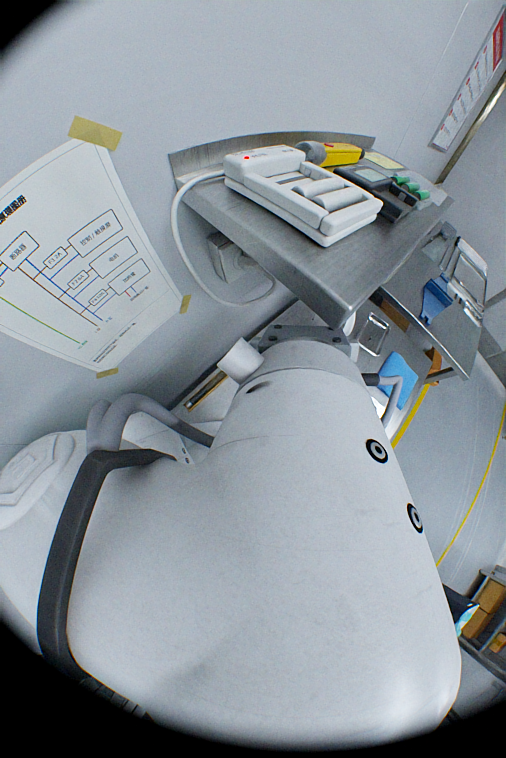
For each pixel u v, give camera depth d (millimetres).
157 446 171
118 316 202
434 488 1139
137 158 97
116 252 147
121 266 164
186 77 62
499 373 1688
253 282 454
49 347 118
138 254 175
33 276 73
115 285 171
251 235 122
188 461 196
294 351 90
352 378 80
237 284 408
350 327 443
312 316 644
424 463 1225
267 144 182
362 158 230
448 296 777
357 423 52
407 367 622
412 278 830
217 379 509
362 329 653
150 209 149
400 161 466
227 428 54
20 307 69
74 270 113
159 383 405
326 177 134
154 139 94
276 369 77
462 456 1283
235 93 101
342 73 126
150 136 89
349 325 442
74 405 189
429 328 727
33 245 61
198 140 126
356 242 131
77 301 133
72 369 165
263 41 58
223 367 82
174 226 149
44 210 55
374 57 108
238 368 82
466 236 1206
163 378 408
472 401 1535
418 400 1440
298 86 126
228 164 112
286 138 190
